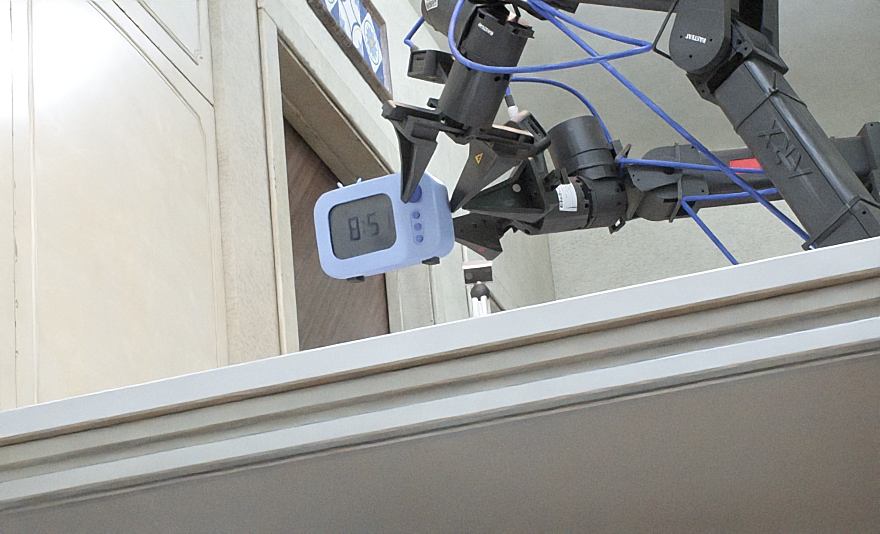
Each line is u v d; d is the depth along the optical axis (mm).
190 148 2992
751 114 1622
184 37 3062
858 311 1141
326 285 3811
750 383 1303
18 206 2372
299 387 1226
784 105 1605
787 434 1422
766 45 1685
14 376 2275
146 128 2831
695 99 5155
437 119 1889
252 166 3210
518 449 1395
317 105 3737
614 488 1517
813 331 1136
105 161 2660
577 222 2041
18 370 2288
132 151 2761
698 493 1554
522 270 5239
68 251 2487
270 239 3228
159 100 2903
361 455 1374
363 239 1953
